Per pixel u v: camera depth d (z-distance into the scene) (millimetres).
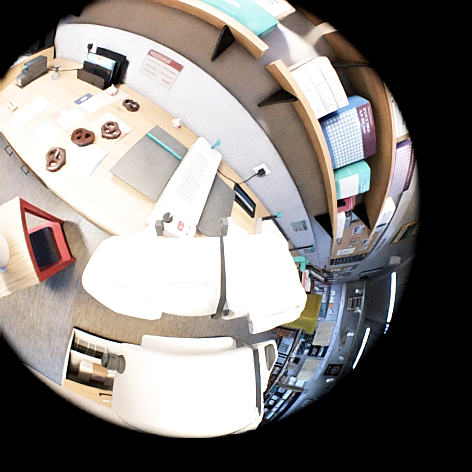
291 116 384
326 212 699
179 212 381
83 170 318
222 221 163
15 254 178
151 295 77
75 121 304
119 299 63
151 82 441
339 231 534
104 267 92
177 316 1183
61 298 599
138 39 225
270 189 786
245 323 1761
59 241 662
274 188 763
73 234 844
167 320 1107
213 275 92
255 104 420
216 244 118
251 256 102
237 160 710
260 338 1958
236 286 80
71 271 748
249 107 444
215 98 453
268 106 401
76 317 615
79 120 315
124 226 367
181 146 517
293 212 861
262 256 100
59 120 260
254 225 789
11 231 183
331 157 297
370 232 318
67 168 284
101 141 366
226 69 329
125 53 289
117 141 400
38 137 208
